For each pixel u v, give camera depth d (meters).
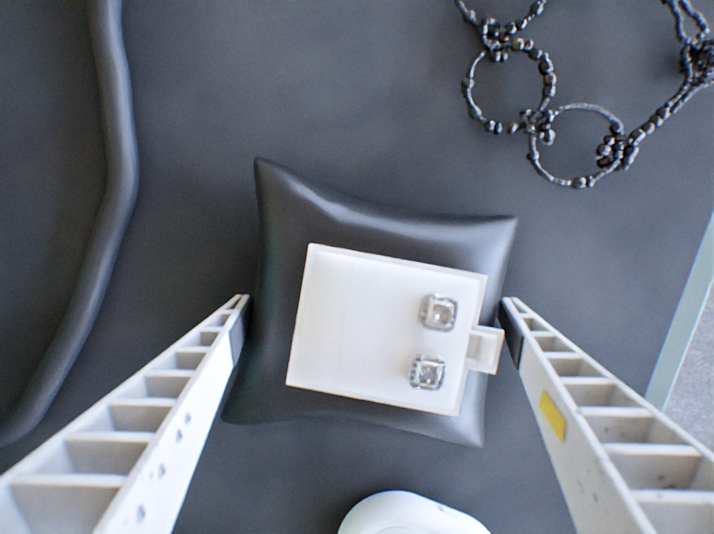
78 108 0.155
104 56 0.145
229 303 0.152
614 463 0.091
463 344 0.137
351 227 0.138
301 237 0.139
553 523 0.179
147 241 0.162
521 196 0.161
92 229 0.161
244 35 0.153
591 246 0.164
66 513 0.087
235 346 0.139
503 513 0.178
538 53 0.148
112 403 0.105
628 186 0.161
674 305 0.168
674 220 0.163
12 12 0.151
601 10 0.153
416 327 0.134
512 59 0.155
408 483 0.176
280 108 0.156
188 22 0.152
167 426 0.097
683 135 0.159
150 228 0.161
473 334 0.137
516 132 0.158
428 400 0.138
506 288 0.166
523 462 0.175
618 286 0.166
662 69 0.156
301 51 0.154
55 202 0.160
